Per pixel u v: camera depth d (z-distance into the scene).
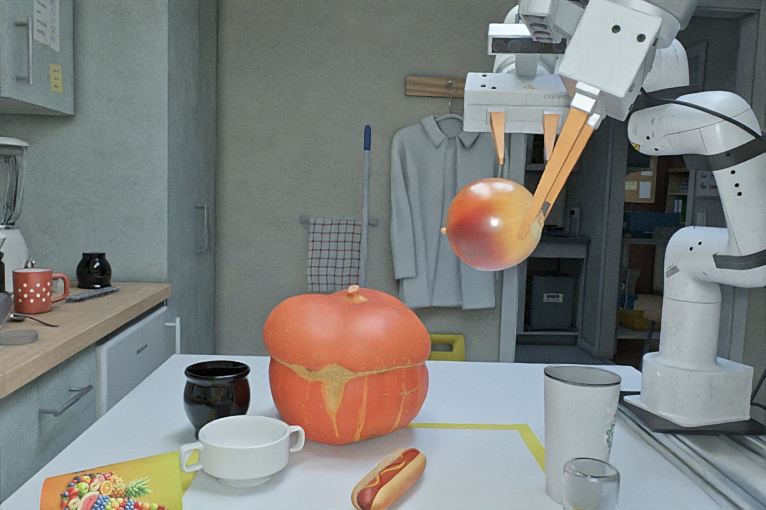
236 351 2.775
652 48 0.471
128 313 1.554
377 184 2.740
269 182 2.712
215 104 2.637
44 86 1.696
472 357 2.840
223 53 2.650
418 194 2.622
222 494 0.741
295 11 2.650
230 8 2.634
